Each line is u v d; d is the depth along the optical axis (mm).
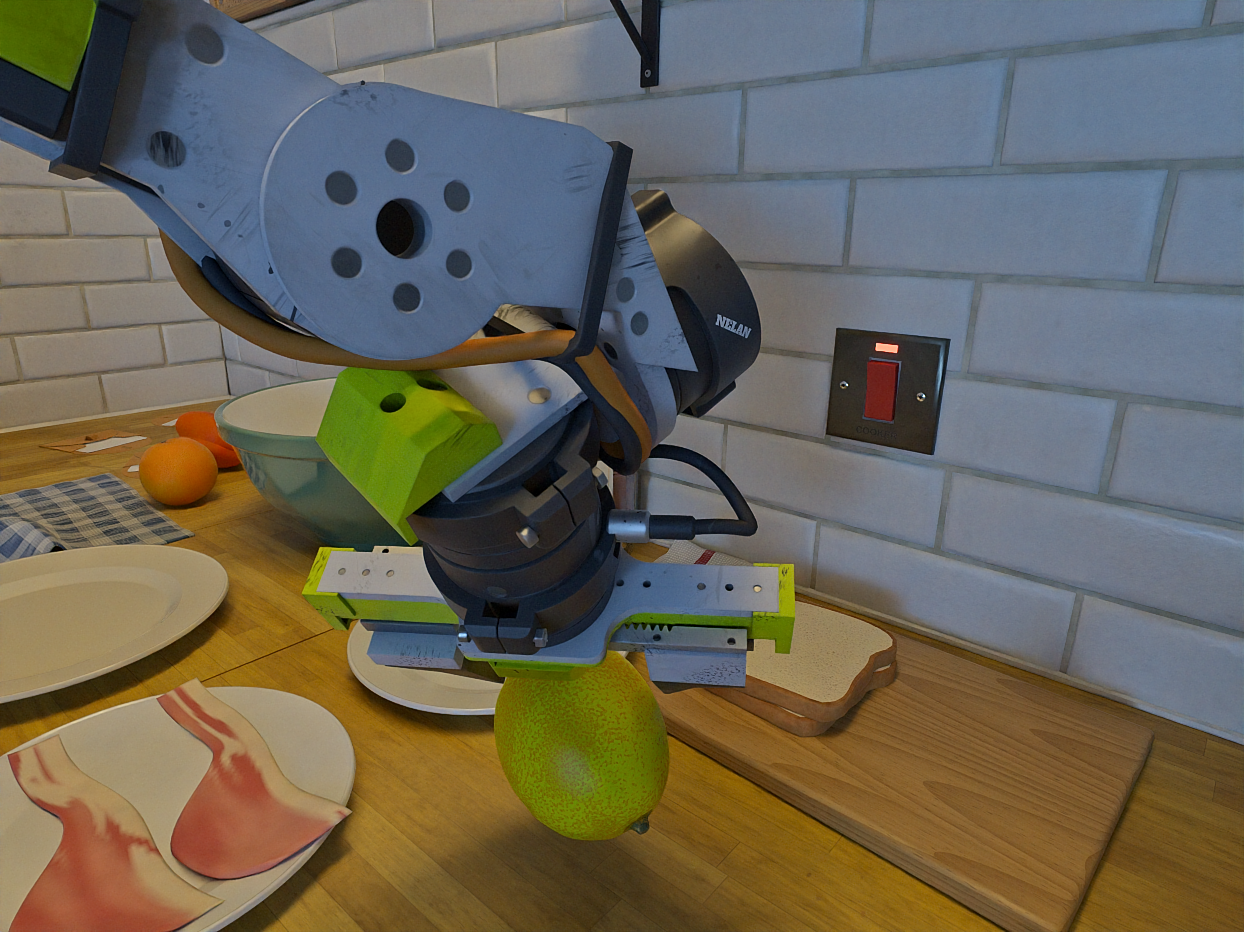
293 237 146
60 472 959
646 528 249
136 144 133
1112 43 452
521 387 206
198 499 855
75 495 874
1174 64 432
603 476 203
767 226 617
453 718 496
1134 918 359
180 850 373
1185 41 429
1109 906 366
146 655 523
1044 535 534
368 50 897
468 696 495
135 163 133
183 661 555
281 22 1009
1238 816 423
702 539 736
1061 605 538
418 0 823
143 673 540
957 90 506
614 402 196
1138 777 452
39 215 1112
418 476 179
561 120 734
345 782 411
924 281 549
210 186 141
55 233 1133
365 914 355
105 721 460
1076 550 523
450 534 199
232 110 140
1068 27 460
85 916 336
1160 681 508
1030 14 471
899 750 448
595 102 707
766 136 601
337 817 379
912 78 522
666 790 436
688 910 360
